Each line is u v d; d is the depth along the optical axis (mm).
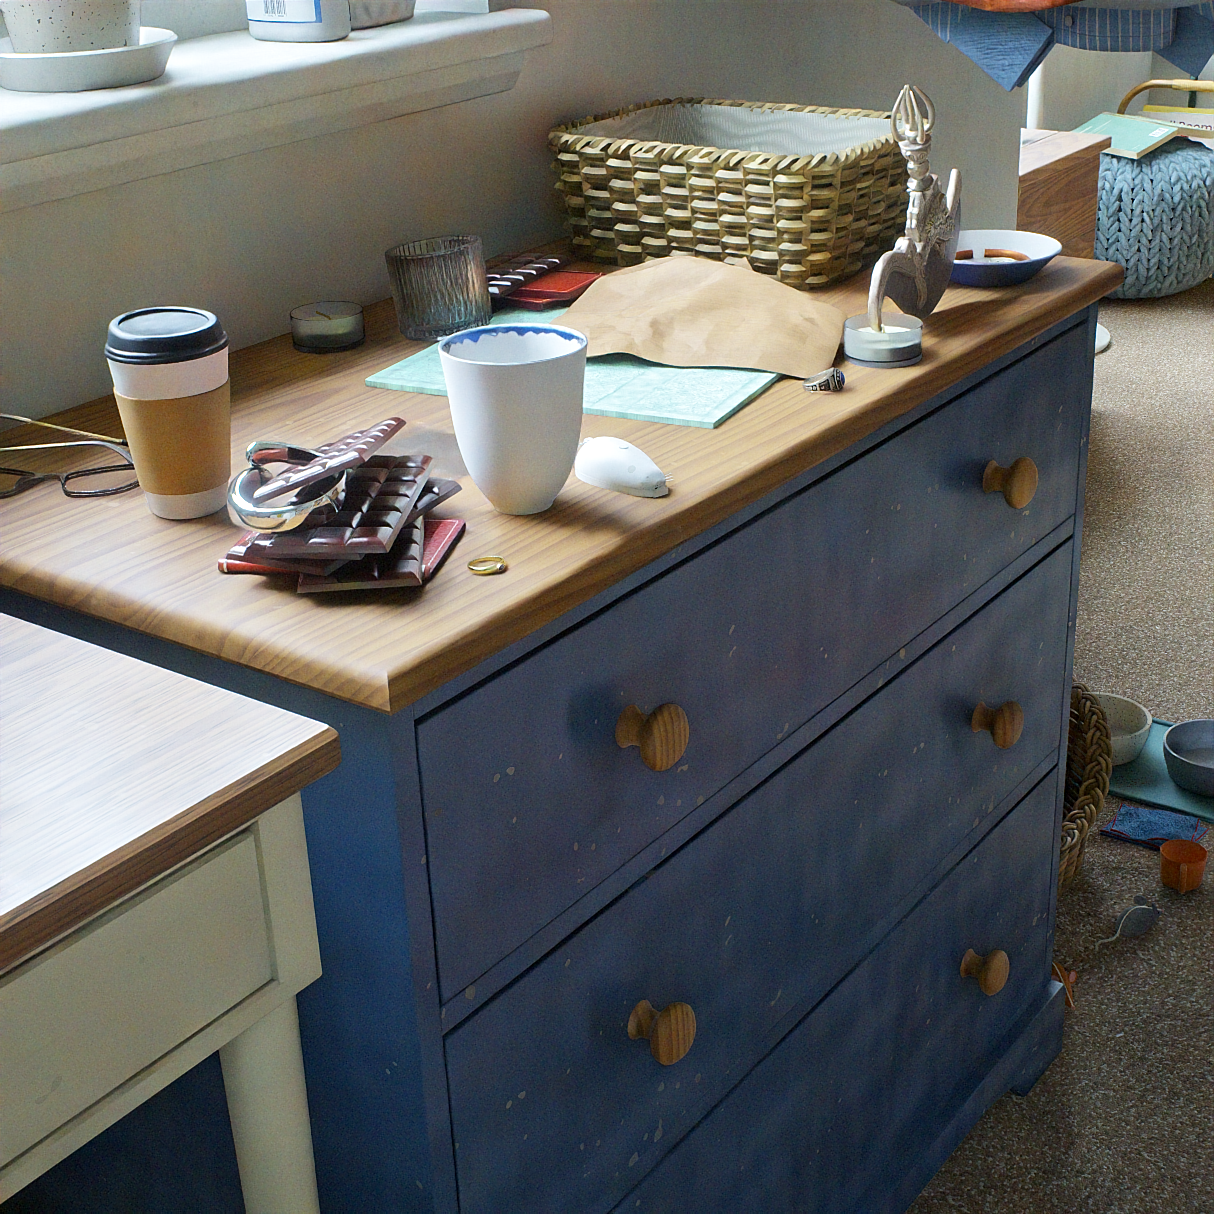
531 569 953
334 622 903
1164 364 3719
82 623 996
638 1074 1142
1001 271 1392
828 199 1392
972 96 2252
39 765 804
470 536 997
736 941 1210
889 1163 1515
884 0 2032
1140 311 4071
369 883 927
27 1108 748
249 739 818
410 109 1455
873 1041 1431
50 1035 750
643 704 1056
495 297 1372
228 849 811
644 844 1089
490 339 1034
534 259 1474
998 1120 1693
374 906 931
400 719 882
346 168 1424
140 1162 1168
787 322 1261
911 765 1378
